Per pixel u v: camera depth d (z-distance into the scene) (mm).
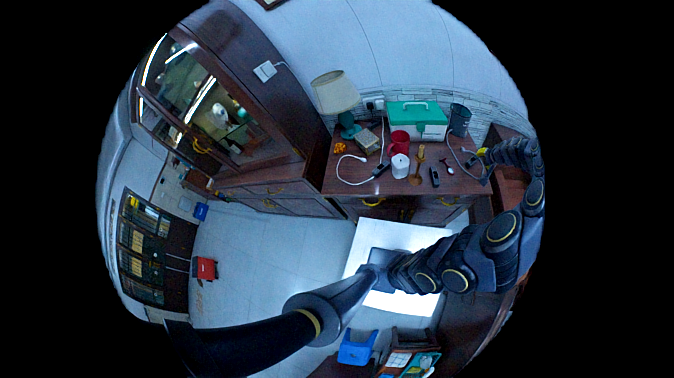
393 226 579
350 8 170
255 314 1203
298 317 67
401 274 198
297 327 57
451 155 434
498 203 378
